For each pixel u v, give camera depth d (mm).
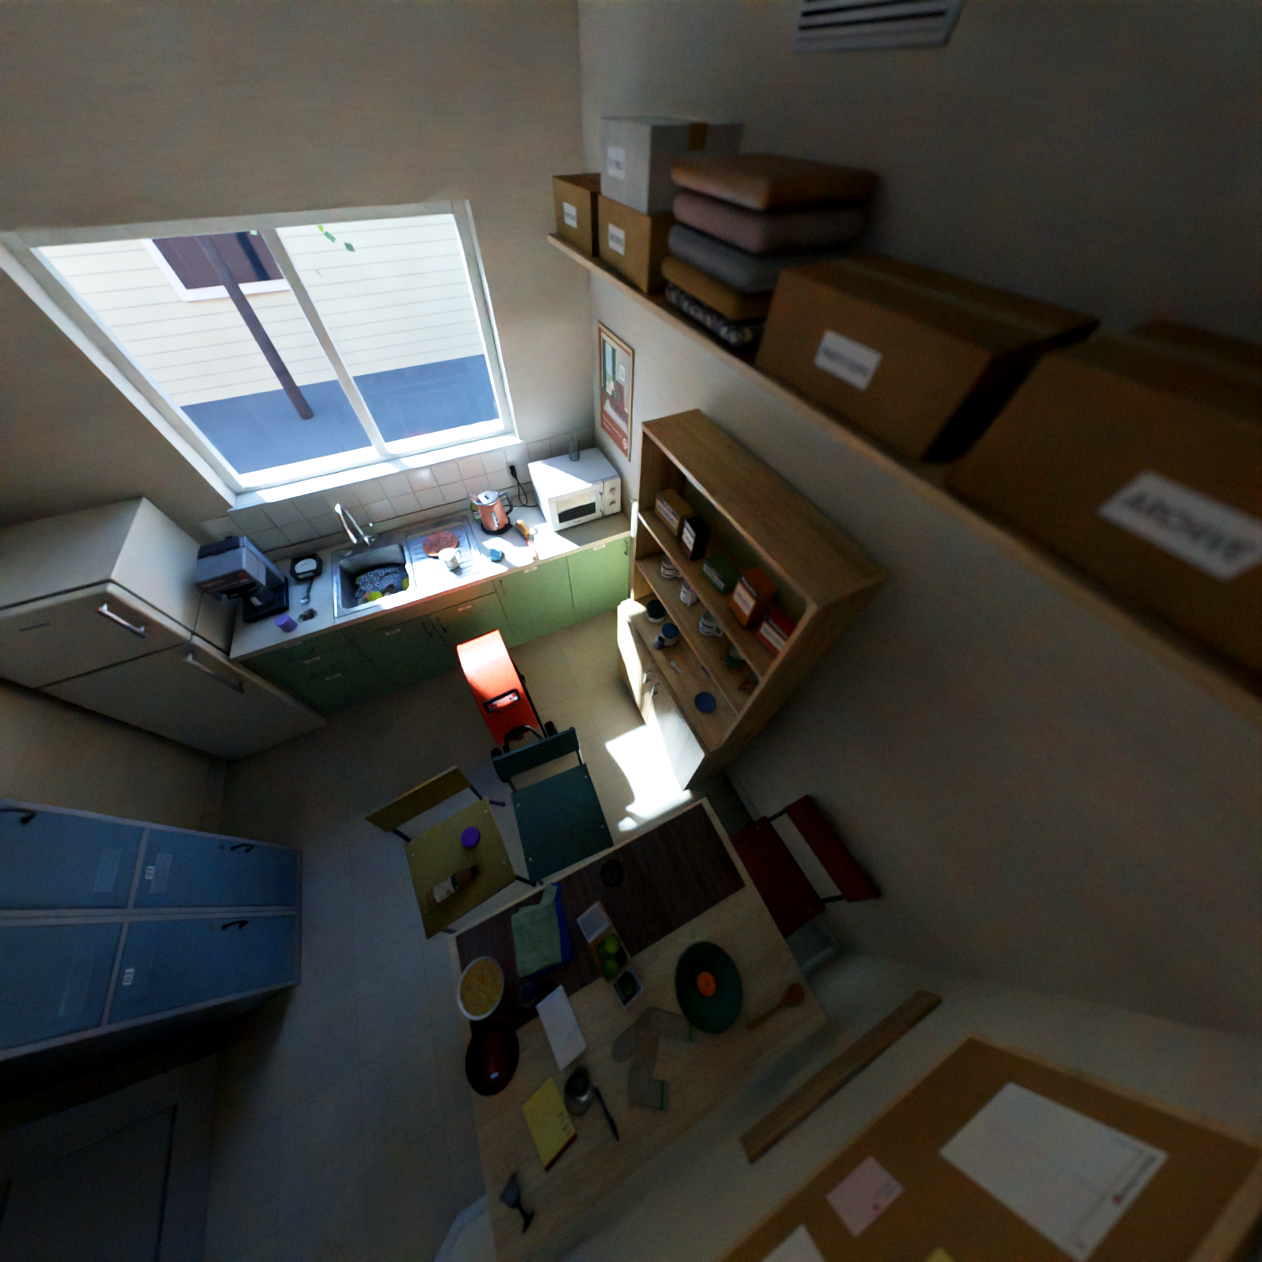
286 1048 1750
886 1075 1024
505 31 1322
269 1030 1783
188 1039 1718
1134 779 697
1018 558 497
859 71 715
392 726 2623
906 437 598
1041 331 511
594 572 2642
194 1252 1416
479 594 2336
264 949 1740
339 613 2055
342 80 1261
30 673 1559
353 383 1939
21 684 1640
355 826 2271
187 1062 1719
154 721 1978
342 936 1979
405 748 2537
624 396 1997
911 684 1045
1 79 1048
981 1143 728
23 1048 992
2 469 1568
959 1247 607
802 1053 1301
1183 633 413
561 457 2446
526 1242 1042
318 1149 1585
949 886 1156
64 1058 1156
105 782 1810
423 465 2236
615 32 1227
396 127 1371
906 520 911
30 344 1378
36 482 1636
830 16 719
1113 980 838
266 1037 1770
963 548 822
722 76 956
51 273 1357
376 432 2135
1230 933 651
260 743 2433
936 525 855
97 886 1248
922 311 555
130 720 1914
